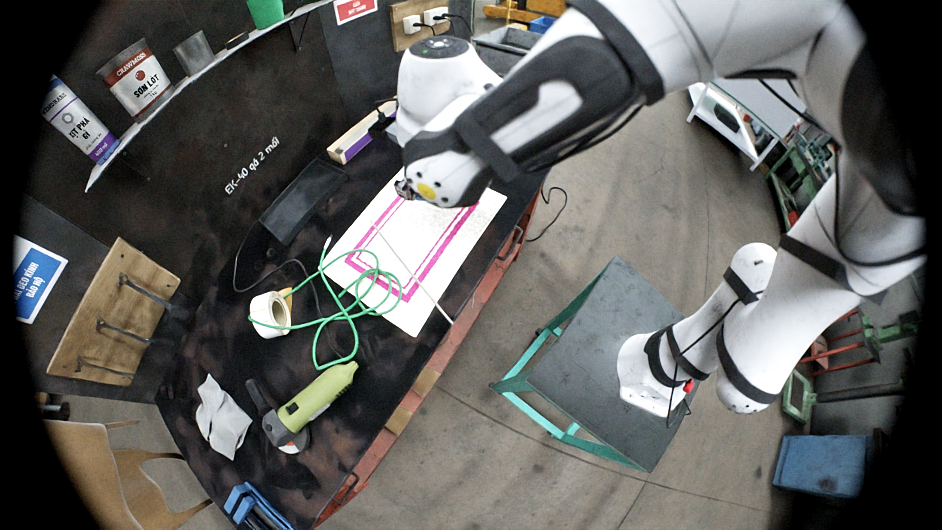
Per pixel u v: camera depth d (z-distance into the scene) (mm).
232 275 633
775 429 942
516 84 156
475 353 1344
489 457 1109
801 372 1106
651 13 88
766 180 2264
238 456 406
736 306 243
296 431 417
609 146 2079
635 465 449
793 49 50
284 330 542
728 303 267
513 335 1387
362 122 864
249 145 594
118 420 754
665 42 98
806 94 64
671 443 1068
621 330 568
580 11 114
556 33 129
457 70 252
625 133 2200
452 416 1202
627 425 470
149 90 188
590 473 1045
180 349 508
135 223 321
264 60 468
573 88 141
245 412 467
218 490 340
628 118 220
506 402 1236
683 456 1015
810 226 111
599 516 911
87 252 202
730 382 197
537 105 162
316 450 455
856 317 762
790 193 1932
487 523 933
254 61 443
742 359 193
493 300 1468
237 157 575
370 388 533
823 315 102
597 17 106
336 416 498
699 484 898
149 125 267
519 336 1385
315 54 605
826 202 89
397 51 875
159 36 179
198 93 350
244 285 621
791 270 137
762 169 2287
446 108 282
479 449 1128
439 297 627
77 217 165
